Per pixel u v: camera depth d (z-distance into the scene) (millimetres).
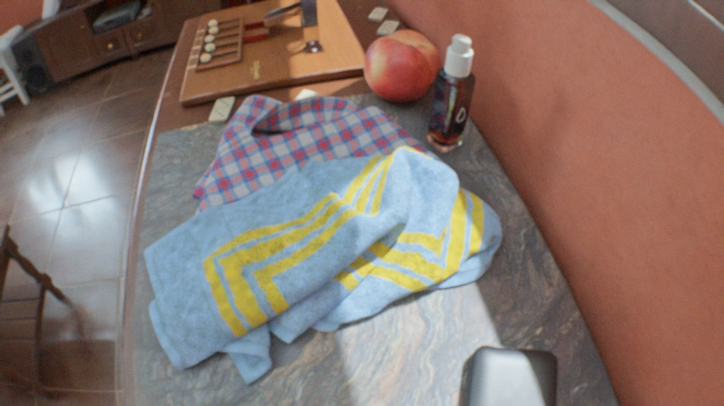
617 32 210
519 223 341
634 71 206
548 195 350
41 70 1882
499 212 350
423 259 288
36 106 1941
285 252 287
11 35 1670
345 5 656
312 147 378
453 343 272
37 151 1625
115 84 1981
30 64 1804
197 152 404
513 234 334
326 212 304
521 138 380
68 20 1683
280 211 330
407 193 286
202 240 316
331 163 362
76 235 1271
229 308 258
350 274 284
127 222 1319
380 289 282
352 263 289
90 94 1940
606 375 242
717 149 148
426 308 291
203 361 260
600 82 245
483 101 446
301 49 515
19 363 761
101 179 1467
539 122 342
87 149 1603
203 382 249
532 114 350
